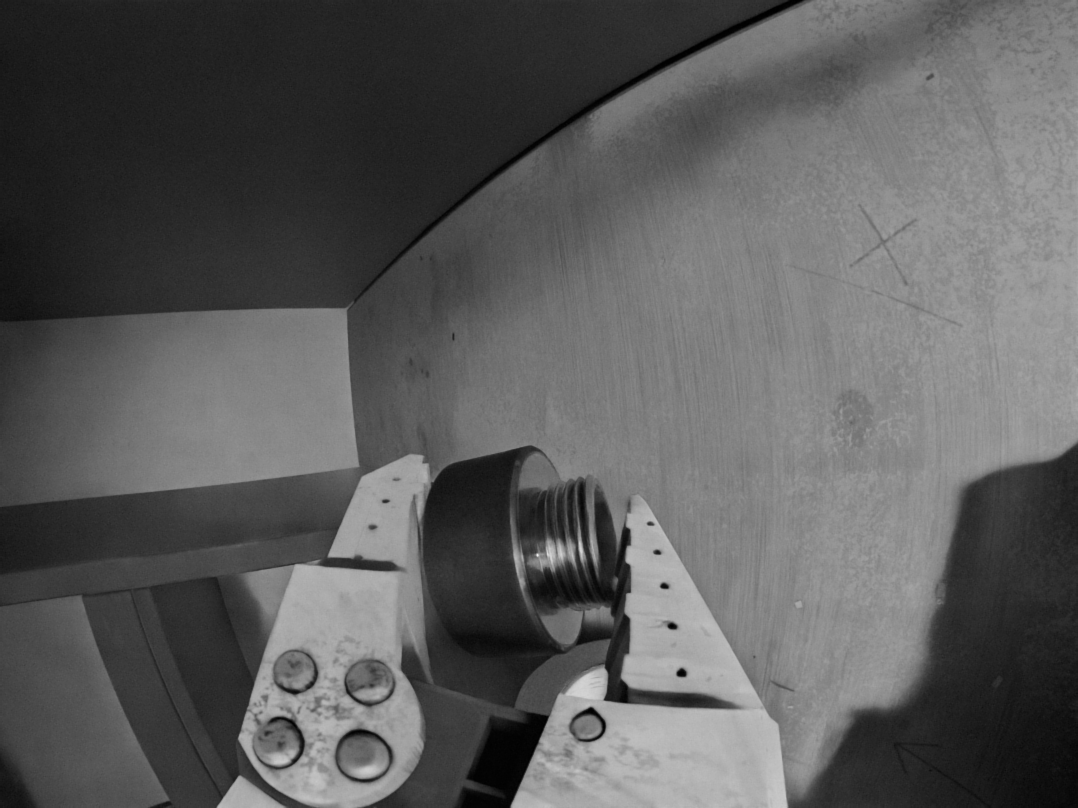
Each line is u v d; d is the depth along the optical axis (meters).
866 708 0.110
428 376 0.395
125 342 0.371
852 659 0.121
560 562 0.081
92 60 0.077
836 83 0.110
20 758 0.164
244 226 0.282
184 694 0.143
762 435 0.165
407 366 0.433
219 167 0.193
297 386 0.558
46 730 0.197
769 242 0.153
